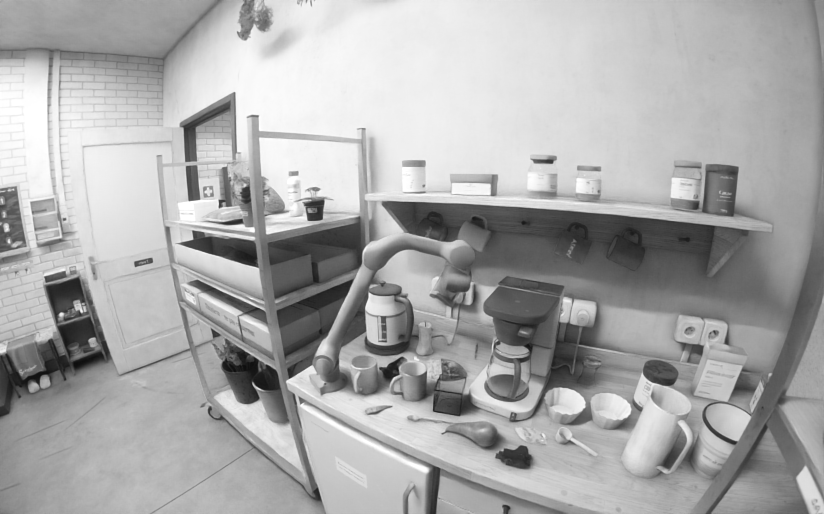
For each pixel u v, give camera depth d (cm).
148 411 175.0
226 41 177.3
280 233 101.2
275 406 155.4
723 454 39.8
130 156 202.6
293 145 157.1
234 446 158.7
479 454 64.2
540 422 72.2
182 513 108.1
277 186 171.4
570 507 47.8
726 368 62.1
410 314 103.3
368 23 116.7
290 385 92.4
